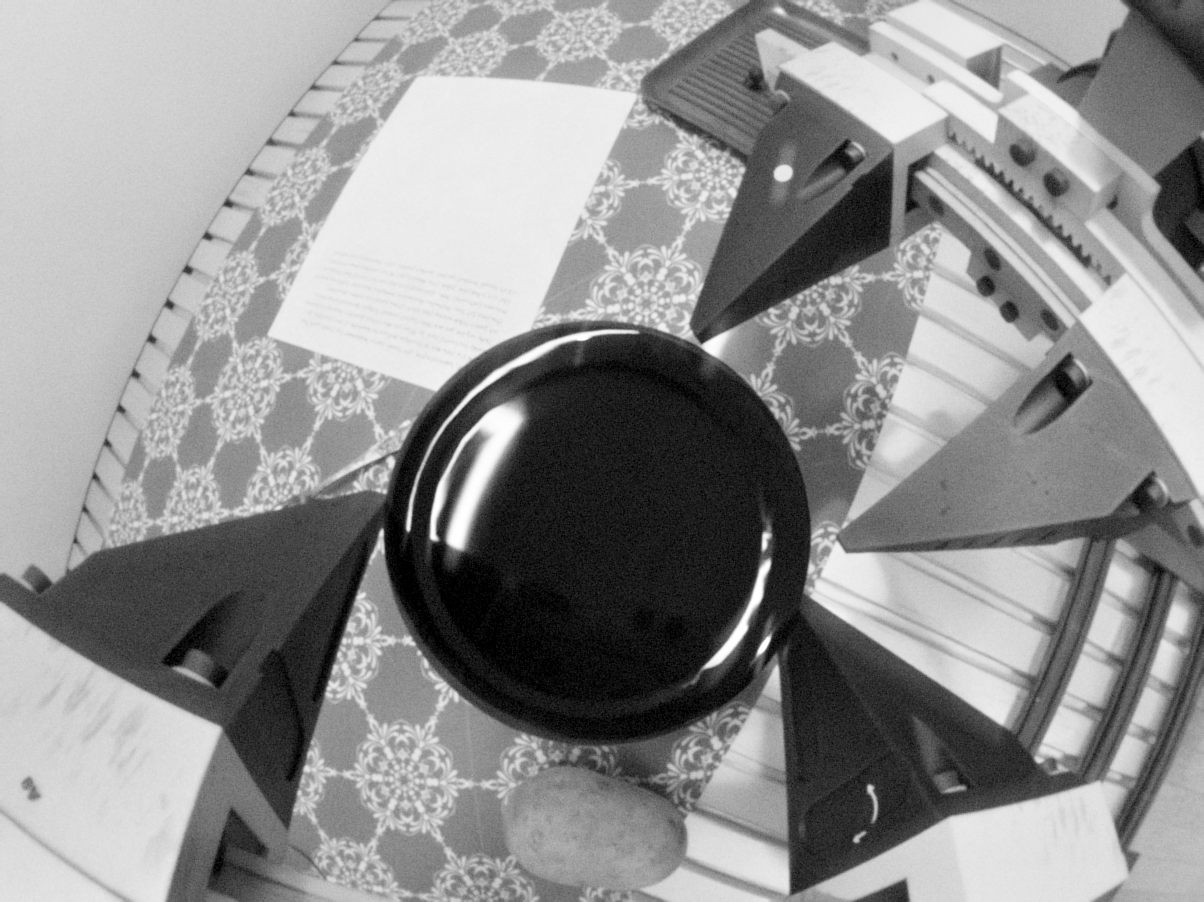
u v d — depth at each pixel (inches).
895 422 13.25
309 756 13.59
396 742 13.36
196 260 17.98
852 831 2.67
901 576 12.54
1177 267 2.82
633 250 14.99
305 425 15.48
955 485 3.74
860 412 13.33
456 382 3.73
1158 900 27.75
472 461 3.71
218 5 12.61
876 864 2.31
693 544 3.56
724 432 3.57
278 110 18.30
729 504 3.56
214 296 17.22
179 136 14.72
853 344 13.67
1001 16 14.83
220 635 2.20
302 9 16.02
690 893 11.64
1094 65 3.37
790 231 4.78
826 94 4.55
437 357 15.18
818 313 13.95
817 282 5.44
